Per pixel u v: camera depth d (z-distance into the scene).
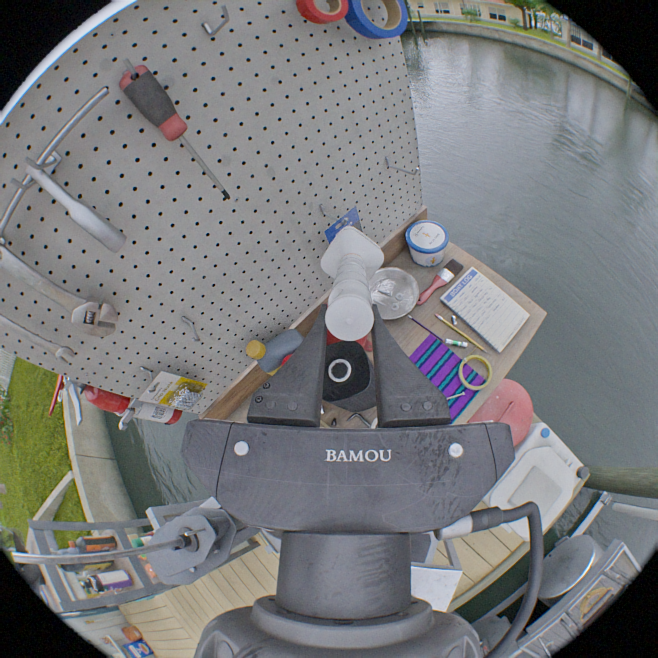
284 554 0.066
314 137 0.332
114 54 0.090
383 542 0.062
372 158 0.428
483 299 0.598
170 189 0.258
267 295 0.502
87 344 0.289
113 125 0.155
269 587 1.126
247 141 0.279
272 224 0.401
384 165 0.458
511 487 0.741
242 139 0.273
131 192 0.225
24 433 2.722
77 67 0.069
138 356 0.375
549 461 0.719
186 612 1.088
